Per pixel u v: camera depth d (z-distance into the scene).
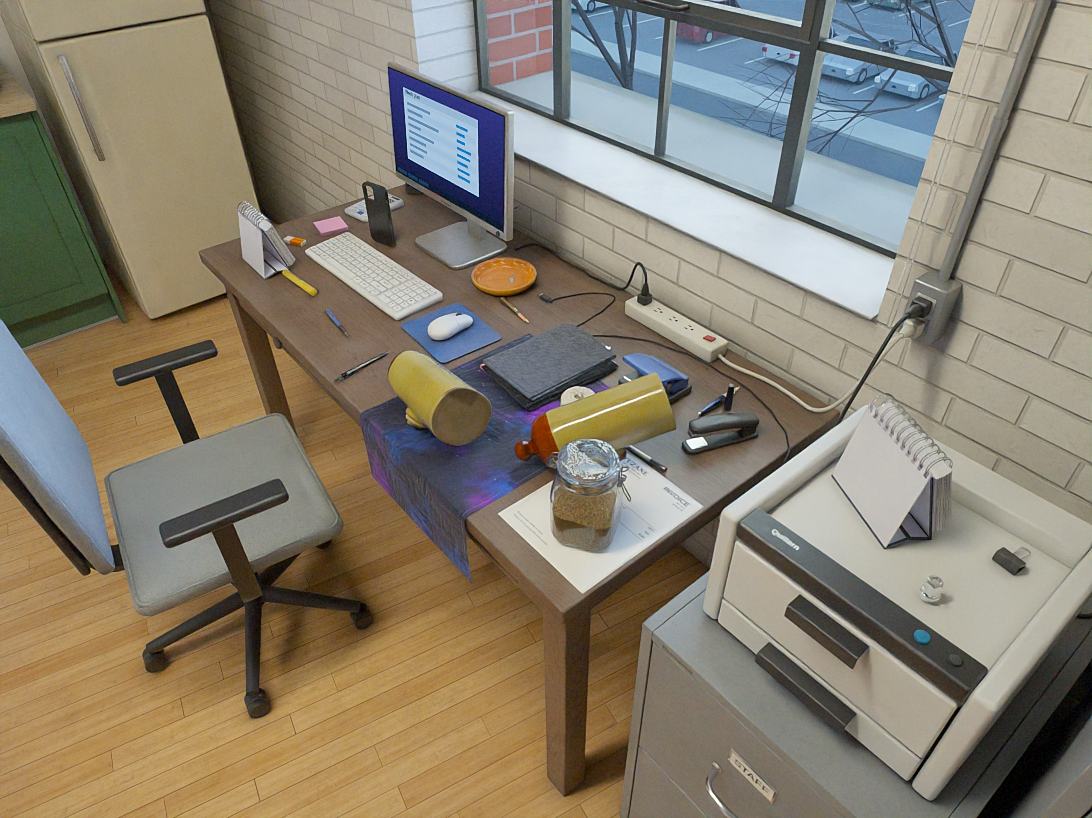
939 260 1.234
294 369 2.863
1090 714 0.973
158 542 1.619
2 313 2.814
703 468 1.377
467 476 1.370
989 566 0.983
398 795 1.665
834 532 1.031
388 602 2.054
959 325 1.255
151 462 1.818
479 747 1.744
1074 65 0.982
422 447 1.429
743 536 1.012
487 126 1.679
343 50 2.496
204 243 3.048
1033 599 0.943
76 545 1.374
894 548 1.008
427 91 1.810
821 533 1.030
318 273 1.935
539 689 1.853
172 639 1.882
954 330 1.265
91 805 1.656
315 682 1.875
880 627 0.885
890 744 0.955
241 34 3.113
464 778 1.691
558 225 1.992
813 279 1.460
